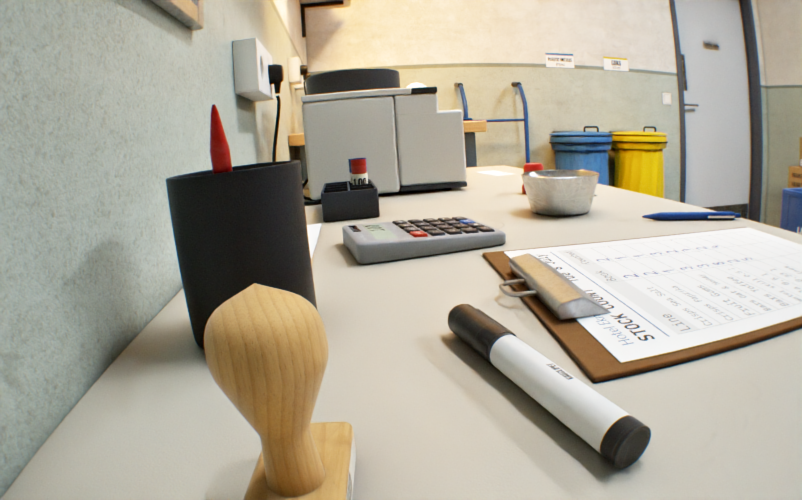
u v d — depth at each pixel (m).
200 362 0.232
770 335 0.189
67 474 0.131
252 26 0.792
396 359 0.228
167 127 0.365
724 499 0.102
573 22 2.552
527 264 0.316
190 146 0.429
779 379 0.154
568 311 0.245
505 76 2.583
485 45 2.528
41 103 0.177
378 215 0.631
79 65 0.212
